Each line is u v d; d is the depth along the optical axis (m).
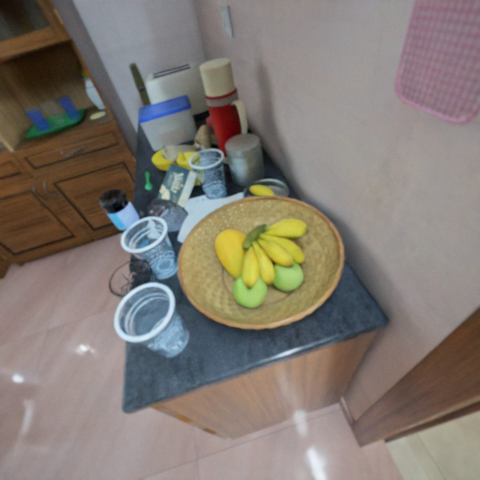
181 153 0.751
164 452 1.011
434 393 0.386
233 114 0.746
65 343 1.422
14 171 1.446
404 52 0.258
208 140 0.909
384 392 0.585
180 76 1.073
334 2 0.346
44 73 1.504
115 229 1.887
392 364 0.506
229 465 0.949
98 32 1.454
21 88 1.525
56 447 1.091
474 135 0.226
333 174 0.499
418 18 0.234
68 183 1.570
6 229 1.676
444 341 0.330
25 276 1.855
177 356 0.458
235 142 0.706
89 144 1.446
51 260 1.922
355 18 0.319
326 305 0.471
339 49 0.367
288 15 0.476
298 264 0.496
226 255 0.520
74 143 1.428
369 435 0.760
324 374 0.634
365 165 0.392
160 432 1.058
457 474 0.831
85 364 1.318
